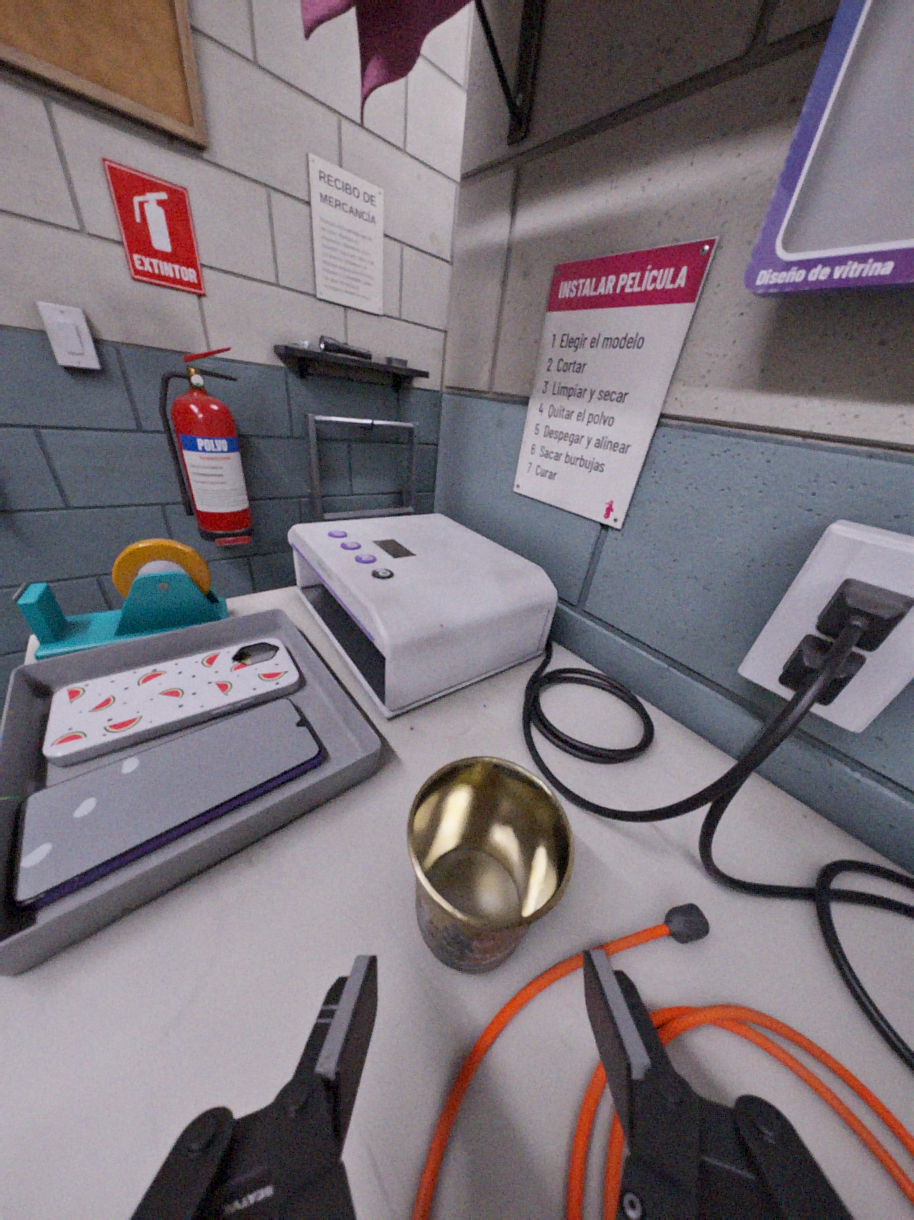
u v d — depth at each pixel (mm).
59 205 774
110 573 1112
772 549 276
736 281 255
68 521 1001
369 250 1142
